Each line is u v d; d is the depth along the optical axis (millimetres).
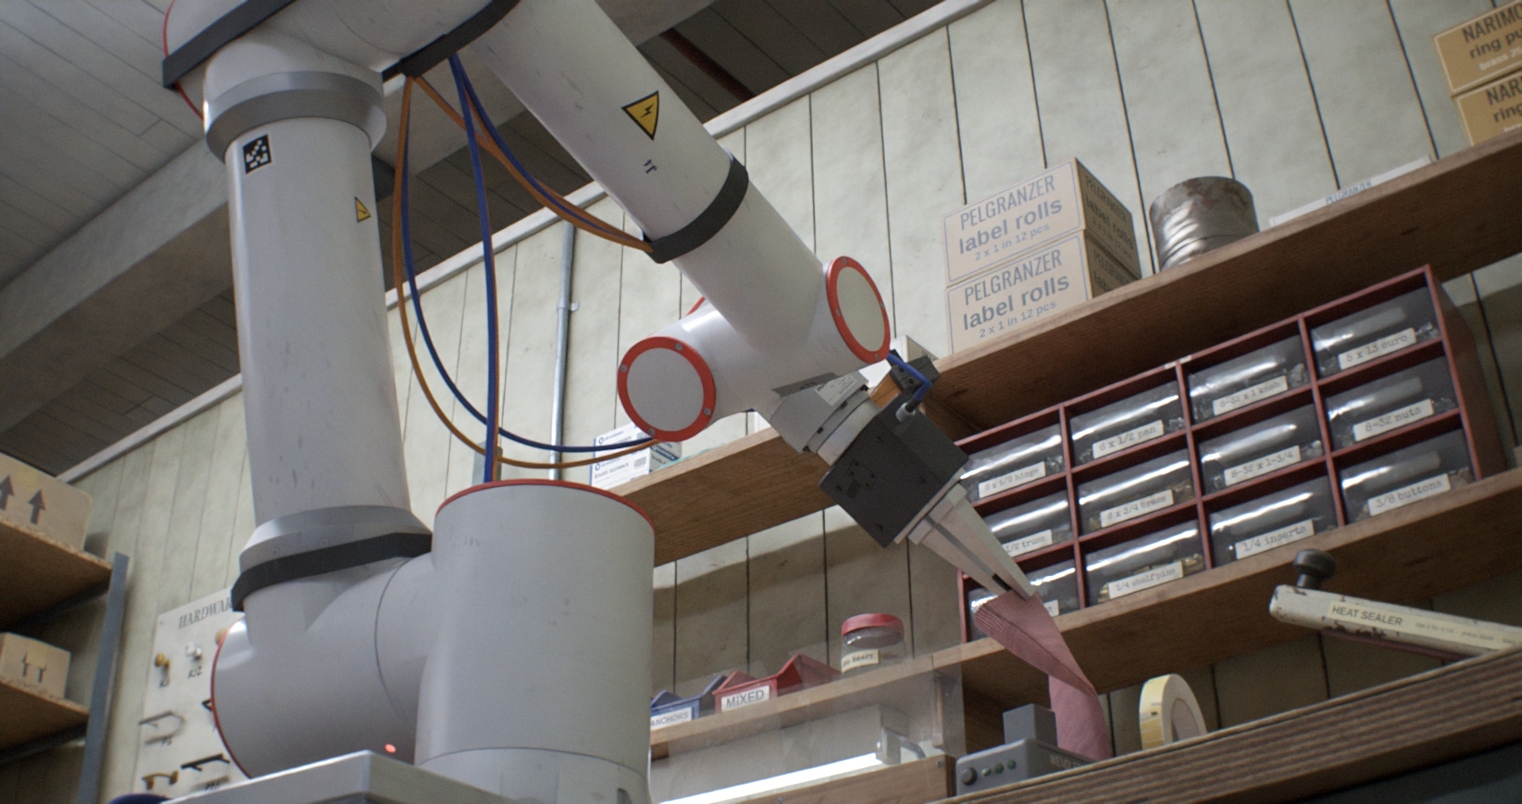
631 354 1195
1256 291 1814
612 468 2345
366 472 902
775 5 3723
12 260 4529
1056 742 1216
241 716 867
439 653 784
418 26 960
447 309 3128
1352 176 1982
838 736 1878
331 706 831
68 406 5255
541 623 774
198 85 1001
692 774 1991
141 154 4136
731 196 1071
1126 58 2307
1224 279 1793
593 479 2361
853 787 1319
